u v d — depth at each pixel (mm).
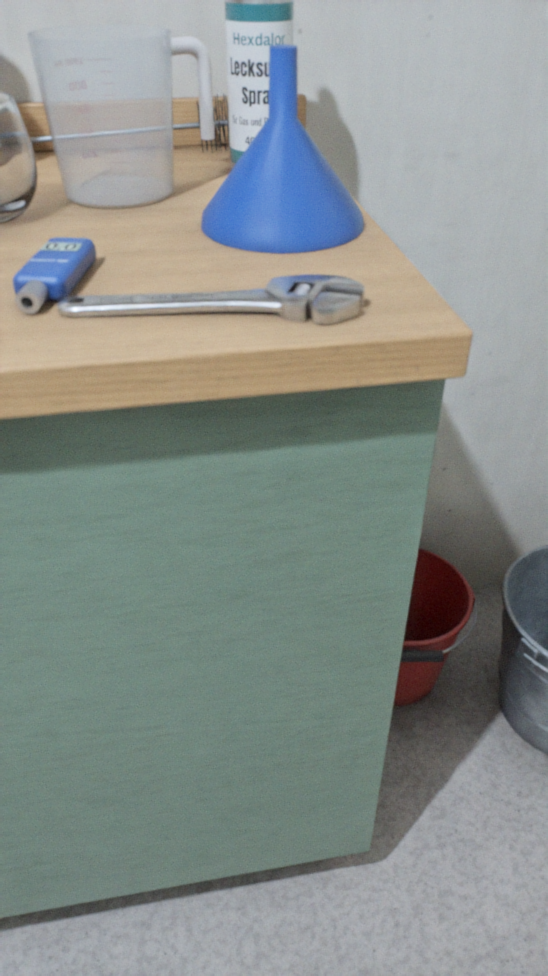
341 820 891
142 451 521
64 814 779
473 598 1182
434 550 1394
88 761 731
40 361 445
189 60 838
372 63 873
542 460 1303
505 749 1188
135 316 496
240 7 676
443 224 1008
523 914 991
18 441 499
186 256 586
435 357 485
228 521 574
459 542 1393
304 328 481
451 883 1022
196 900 1005
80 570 578
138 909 995
